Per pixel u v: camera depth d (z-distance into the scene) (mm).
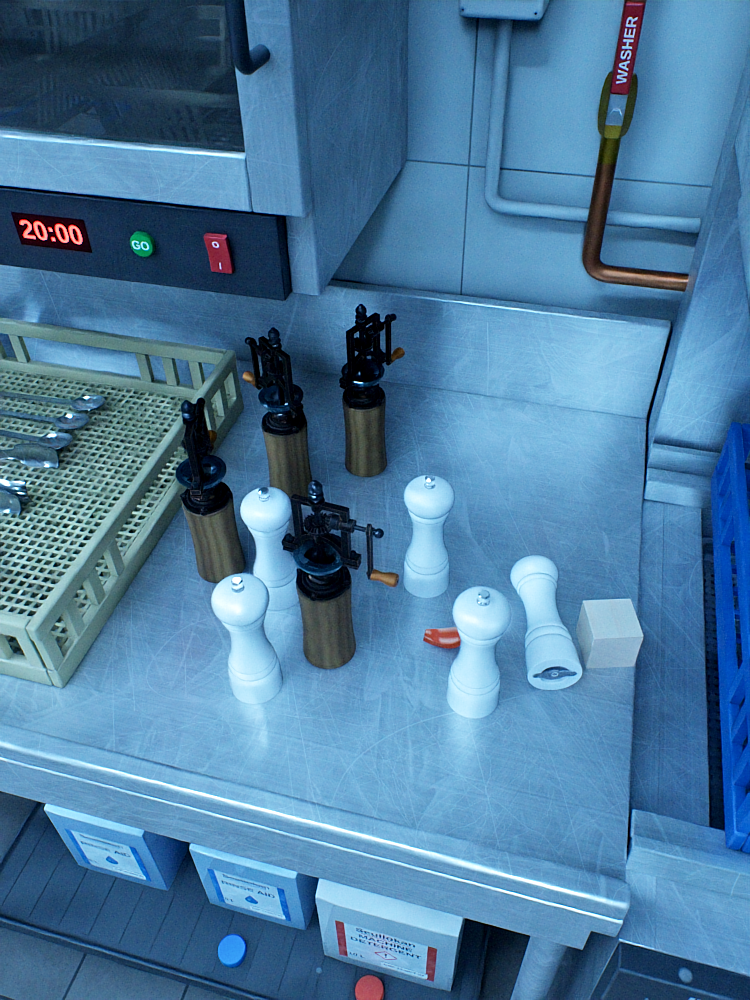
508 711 819
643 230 1028
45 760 761
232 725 811
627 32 815
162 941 1449
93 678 854
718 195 865
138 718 818
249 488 1067
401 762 780
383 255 1145
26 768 786
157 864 1441
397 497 1051
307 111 677
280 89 645
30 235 812
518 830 730
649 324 1069
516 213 1027
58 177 751
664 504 1086
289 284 789
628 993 706
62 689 845
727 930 700
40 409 1177
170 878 1509
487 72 953
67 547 975
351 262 1166
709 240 892
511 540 993
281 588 898
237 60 593
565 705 823
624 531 1002
